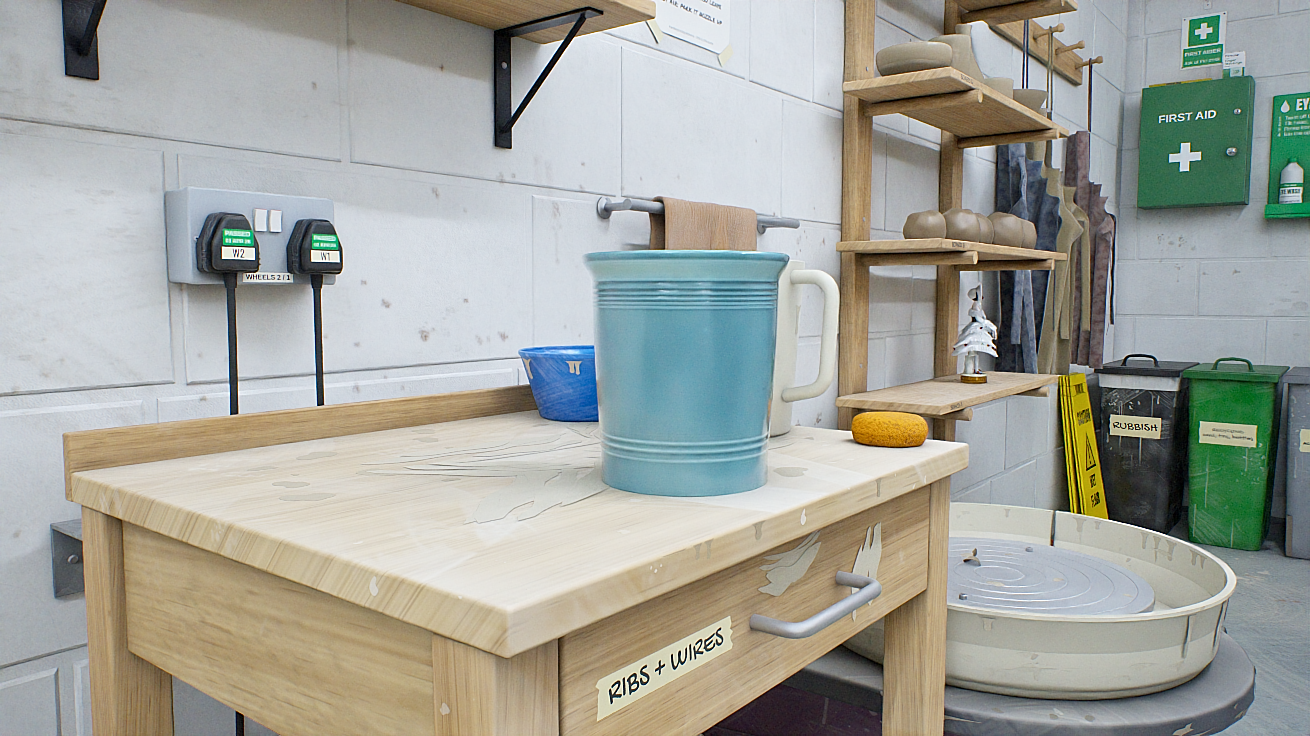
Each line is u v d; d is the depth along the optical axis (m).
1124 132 3.773
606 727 0.491
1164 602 1.211
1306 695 2.023
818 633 0.676
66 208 0.778
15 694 0.767
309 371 0.962
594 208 1.294
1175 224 3.681
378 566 0.471
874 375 2.041
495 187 1.152
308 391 0.963
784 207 1.697
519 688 0.437
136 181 0.820
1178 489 3.479
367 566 0.474
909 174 2.129
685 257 0.605
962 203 2.404
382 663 0.497
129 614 0.699
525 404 1.091
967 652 0.959
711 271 0.612
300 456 0.783
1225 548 3.190
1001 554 1.256
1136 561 1.266
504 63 1.138
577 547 0.506
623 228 1.345
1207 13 3.569
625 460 0.647
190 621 0.636
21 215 0.752
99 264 0.800
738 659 0.591
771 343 0.656
